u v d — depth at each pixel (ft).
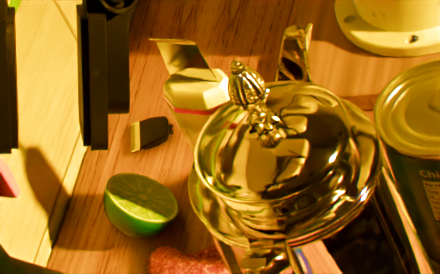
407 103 2.087
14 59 1.052
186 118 2.264
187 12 3.142
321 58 2.698
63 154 2.787
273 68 2.831
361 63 2.631
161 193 2.590
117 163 2.804
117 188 2.551
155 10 3.209
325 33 2.758
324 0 2.850
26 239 2.585
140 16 3.216
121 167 2.787
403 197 2.136
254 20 2.999
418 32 2.582
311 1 2.868
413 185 2.051
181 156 2.731
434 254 2.181
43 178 2.687
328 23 2.780
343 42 2.708
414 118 2.050
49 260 2.654
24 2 2.711
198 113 2.232
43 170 2.691
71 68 2.879
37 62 2.730
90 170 2.824
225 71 2.895
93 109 1.063
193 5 3.155
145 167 2.753
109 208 2.517
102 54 1.052
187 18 3.122
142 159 2.778
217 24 3.049
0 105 1.056
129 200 2.527
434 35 2.555
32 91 2.692
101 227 2.663
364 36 2.645
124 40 1.078
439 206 2.049
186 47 2.179
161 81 2.968
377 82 2.565
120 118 2.925
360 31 2.663
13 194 2.059
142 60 3.065
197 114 2.237
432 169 1.985
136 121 2.891
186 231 2.547
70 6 2.914
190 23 3.100
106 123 1.066
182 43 2.175
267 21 2.975
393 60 2.596
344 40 2.712
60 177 2.759
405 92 2.106
